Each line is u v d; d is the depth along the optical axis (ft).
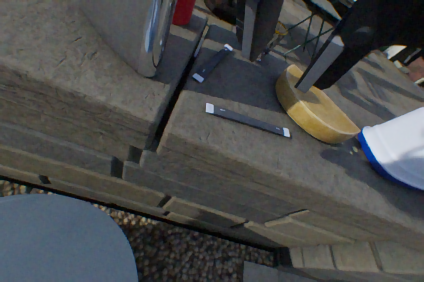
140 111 0.529
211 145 0.585
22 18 0.524
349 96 6.678
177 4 0.771
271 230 1.556
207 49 0.858
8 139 0.994
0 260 0.629
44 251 0.679
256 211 1.266
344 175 0.798
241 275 1.821
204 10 5.320
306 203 0.790
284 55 6.123
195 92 0.673
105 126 0.583
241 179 0.714
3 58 0.450
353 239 1.430
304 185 0.677
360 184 0.813
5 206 0.698
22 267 0.641
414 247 0.989
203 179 0.962
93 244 0.741
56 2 0.607
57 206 0.756
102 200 1.729
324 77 0.272
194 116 0.611
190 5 0.800
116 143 0.846
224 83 0.776
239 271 1.833
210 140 0.588
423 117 0.814
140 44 0.514
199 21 0.955
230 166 0.650
